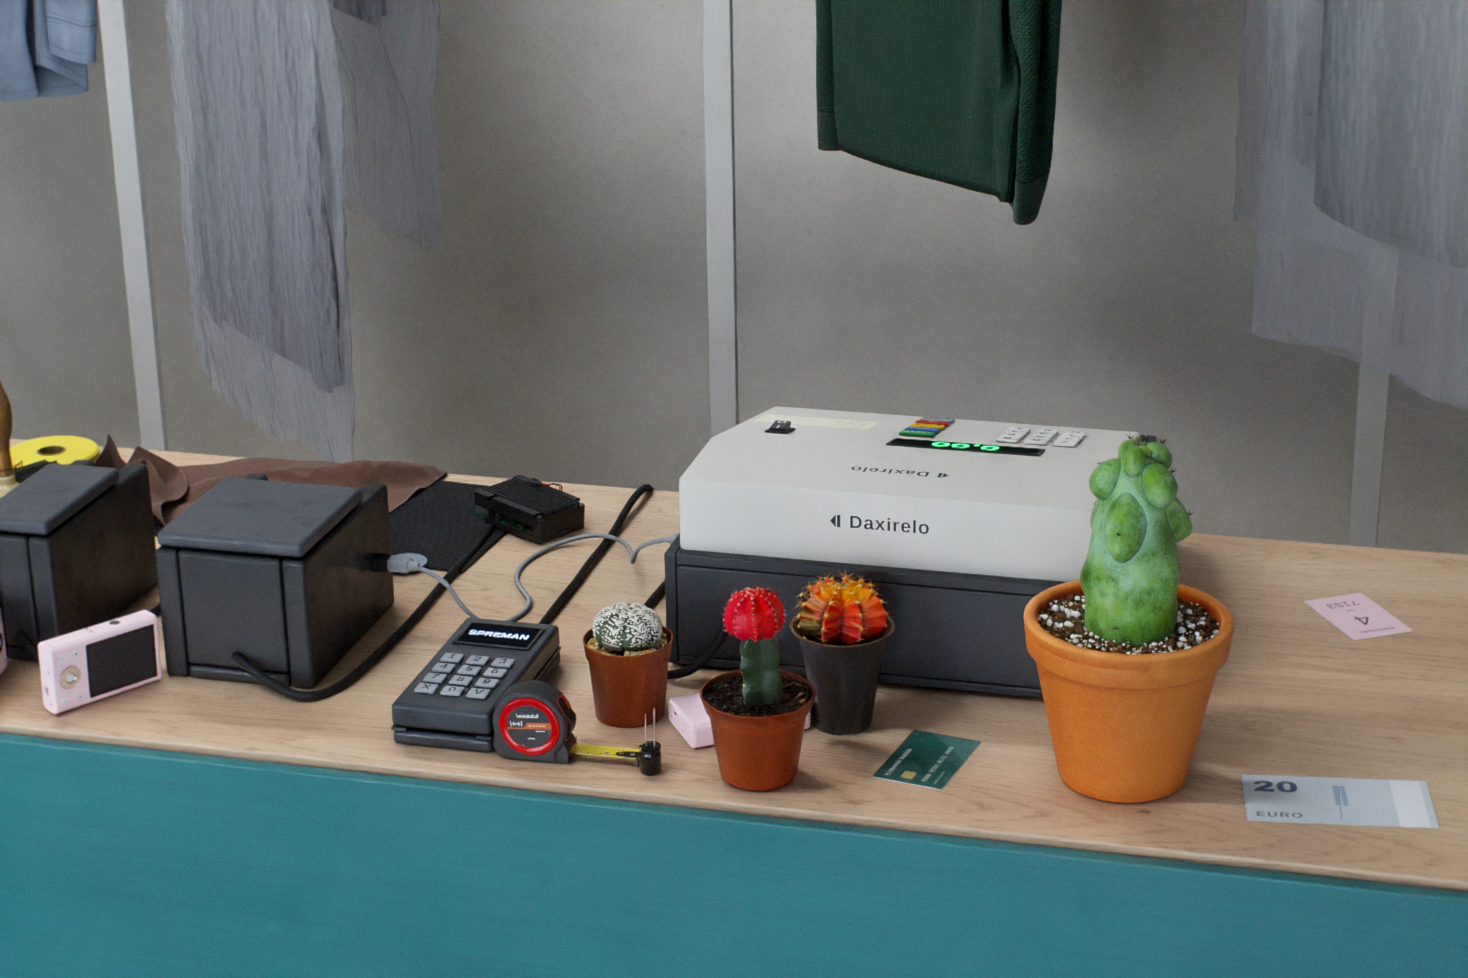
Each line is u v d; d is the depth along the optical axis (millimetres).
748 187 4429
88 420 4901
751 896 1952
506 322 4624
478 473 4739
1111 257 4317
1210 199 4244
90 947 2120
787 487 2095
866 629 2026
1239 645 2191
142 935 2103
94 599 2229
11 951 2142
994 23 3211
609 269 4542
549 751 2003
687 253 4496
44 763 2069
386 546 2263
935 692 2115
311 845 2033
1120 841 1883
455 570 2347
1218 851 1868
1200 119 4204
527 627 2155
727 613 1920
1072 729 1920
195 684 2147
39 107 4704
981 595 2075
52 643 2082
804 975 1964
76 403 4895
